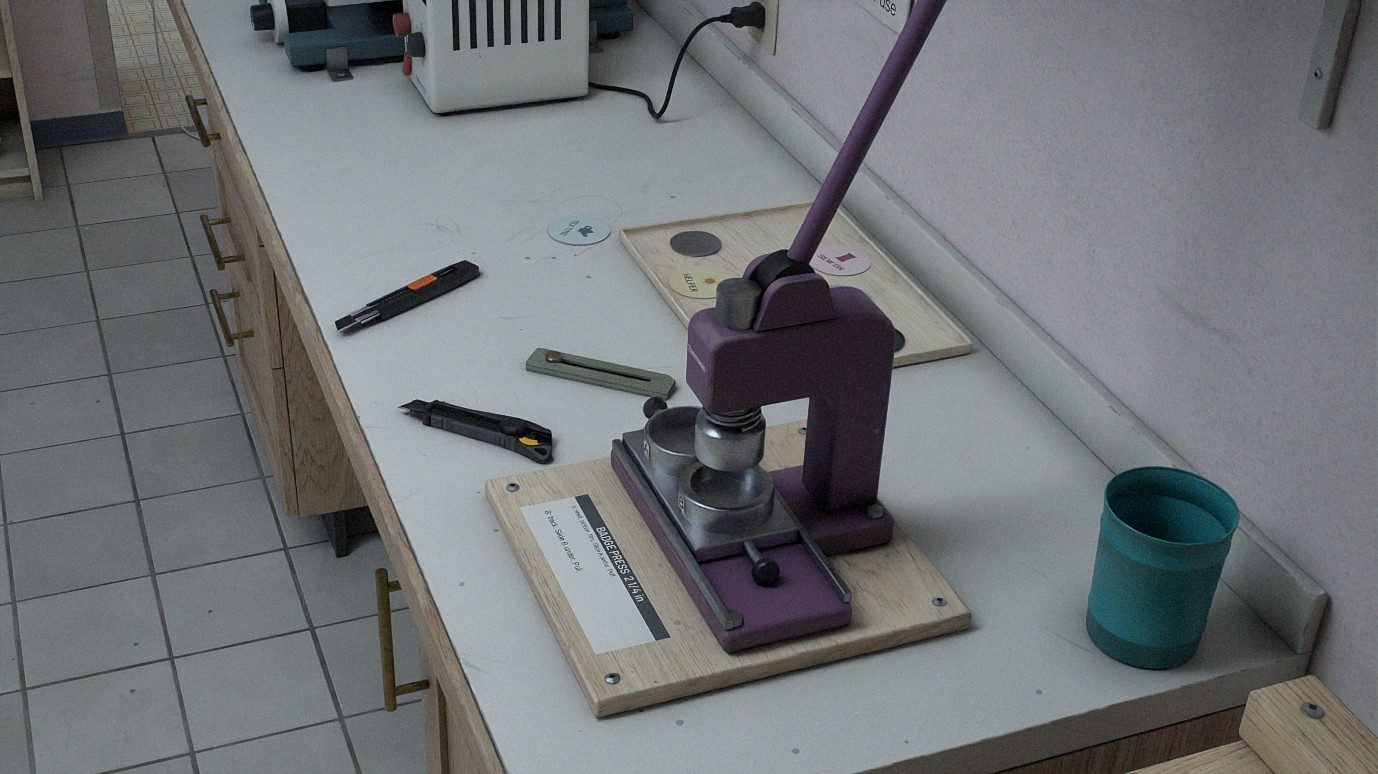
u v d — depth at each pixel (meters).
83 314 3.334
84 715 2.425
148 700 2.455
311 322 1.782
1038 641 1.404
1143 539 1.315
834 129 2.077
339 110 2.226
